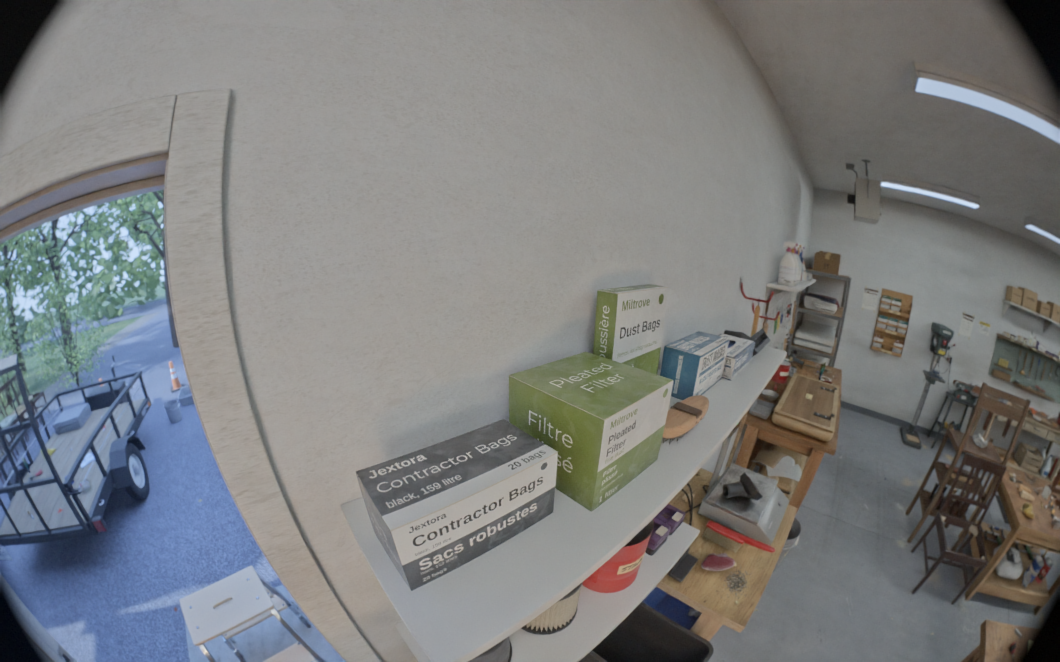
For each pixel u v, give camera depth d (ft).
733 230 3.856
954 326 7.353
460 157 1.371
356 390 1.322
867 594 3.814
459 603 0.954
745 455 6.812
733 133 3.422
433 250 1.412
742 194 3.926
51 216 0.353
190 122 0.608
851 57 2.568
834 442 5.303
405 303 1.388
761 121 4.307
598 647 3.750
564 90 1.630
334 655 3.686
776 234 5.933
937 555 3.587
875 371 10.727
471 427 1.784
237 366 0.943
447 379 1.617
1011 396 2.434
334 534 1.352
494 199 1.544
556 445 1.512
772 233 5.622
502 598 0.987
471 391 1.730
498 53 1.312
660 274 2.735
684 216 2.835
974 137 2.023
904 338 9.449
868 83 2.959
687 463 1.735
